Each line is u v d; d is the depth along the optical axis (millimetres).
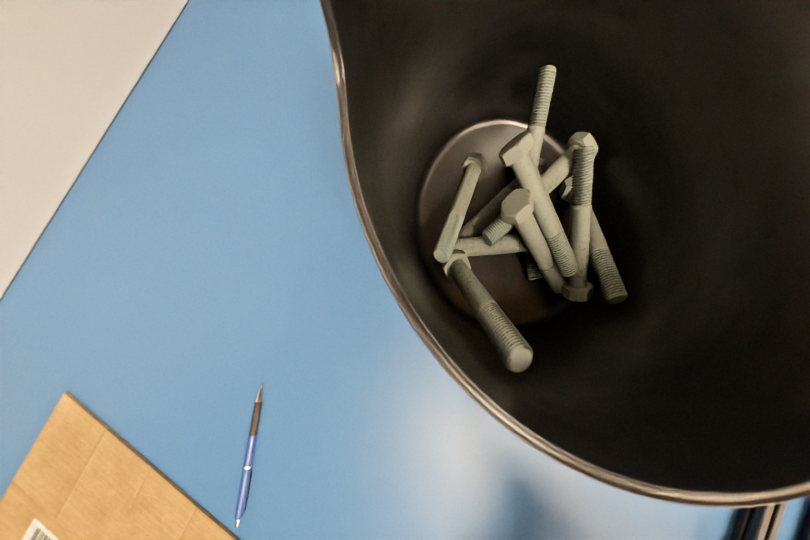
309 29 374
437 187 345
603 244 271
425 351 329
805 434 117
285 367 329
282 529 311
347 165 120
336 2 108
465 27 233
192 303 338
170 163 356
